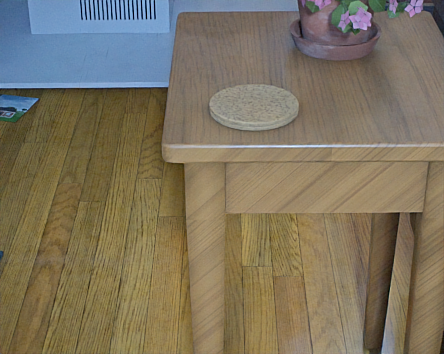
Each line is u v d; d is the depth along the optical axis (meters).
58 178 2.052
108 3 2.133
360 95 1.074
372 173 1.032
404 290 1.699
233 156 0.980
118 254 1.801
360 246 1.821
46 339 1.585
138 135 2.225
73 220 1.905
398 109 1.042
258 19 1.284
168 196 1.985
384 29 1.251
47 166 2.098
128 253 1.804
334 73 1.127
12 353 1.553
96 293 1.695
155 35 2.158
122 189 2.010
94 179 2.048
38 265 1.770
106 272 1.751
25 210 1.939
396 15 1.065
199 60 1.163
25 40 2.138
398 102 1.058
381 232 1.436
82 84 1.937
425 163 1.026
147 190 2.006
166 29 2.166
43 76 1.963
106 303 1.670
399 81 1.107
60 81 1.941
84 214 1.925
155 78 1.951
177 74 1.127
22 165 2.103
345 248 1.816
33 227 1.883
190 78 1.116
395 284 1.715
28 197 1.983
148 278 1.734
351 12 1.070
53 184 2.030
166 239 1.845
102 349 1.562
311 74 1.125
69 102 2.382
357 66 1.145
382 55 1.174
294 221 1.899
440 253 1.074
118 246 1.825
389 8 1.052
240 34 1.237
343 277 1.734
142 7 2.138
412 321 1.135
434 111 1.038
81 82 1.936
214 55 1.176
